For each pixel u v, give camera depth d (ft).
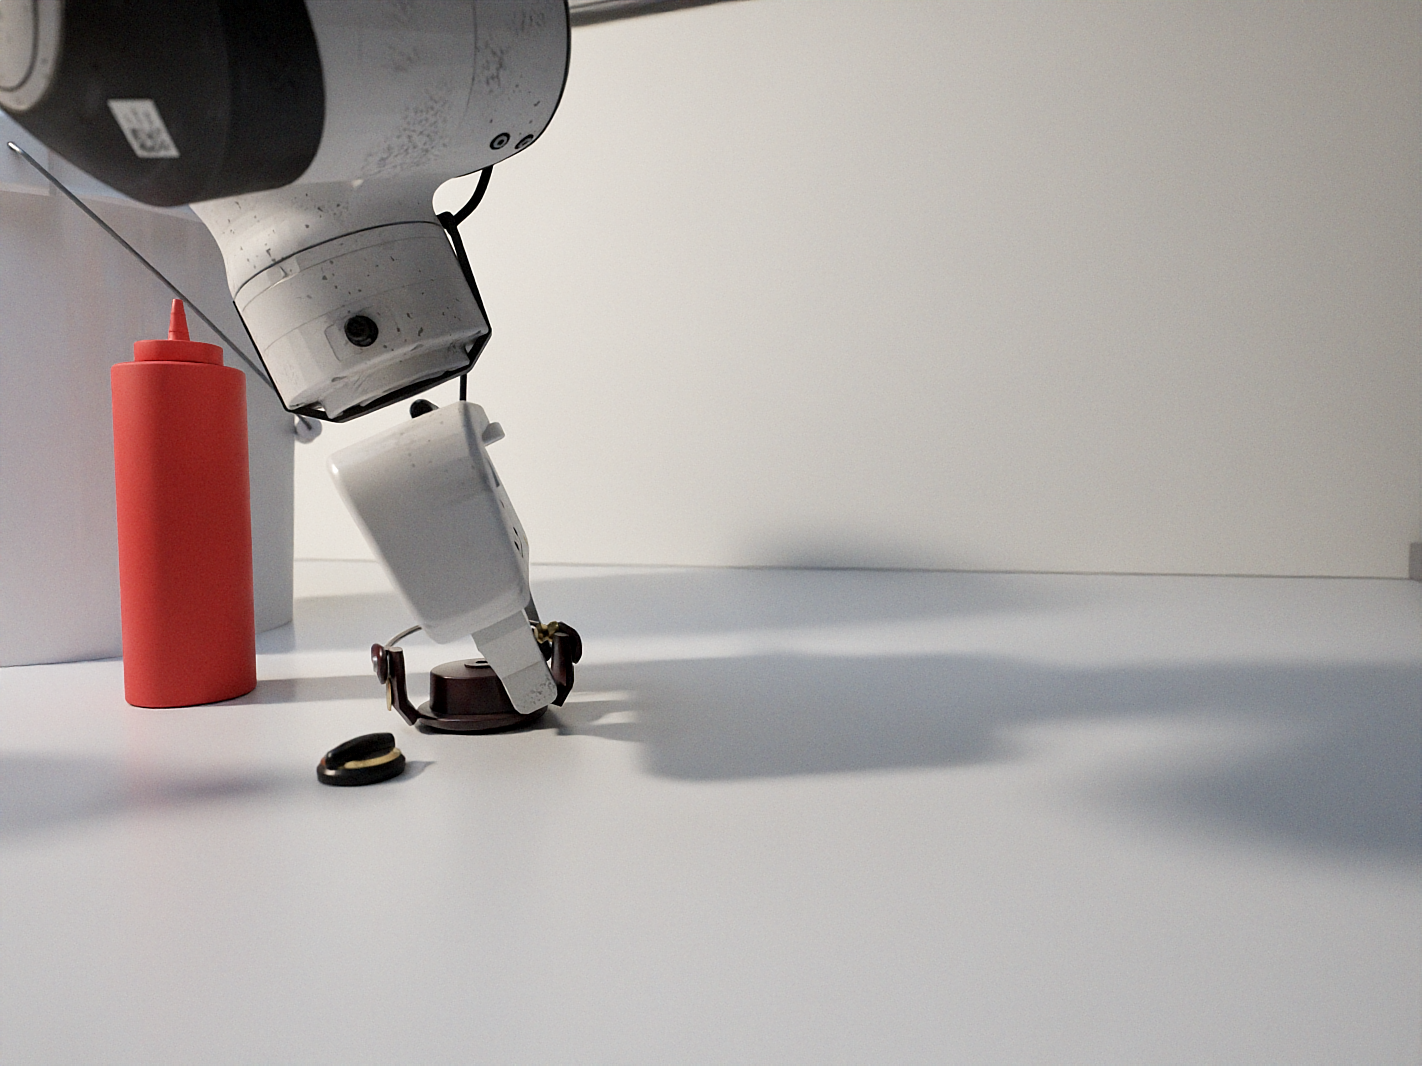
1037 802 0.906
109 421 1.718
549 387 3.698
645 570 3.426
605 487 3.649
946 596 2.550
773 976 0.591
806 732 1.170
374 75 0.826
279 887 0.731
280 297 1.081
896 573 3.212
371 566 3.728
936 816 0.871
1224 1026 0.532
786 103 3.360
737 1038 0.525
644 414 3.585
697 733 1.171
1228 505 3.004
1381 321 2.853
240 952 0.629
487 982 0.587
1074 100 3.077
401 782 0.988
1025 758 1.050
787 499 3.435
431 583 0.947
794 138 3.358
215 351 1.390
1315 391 2.915
